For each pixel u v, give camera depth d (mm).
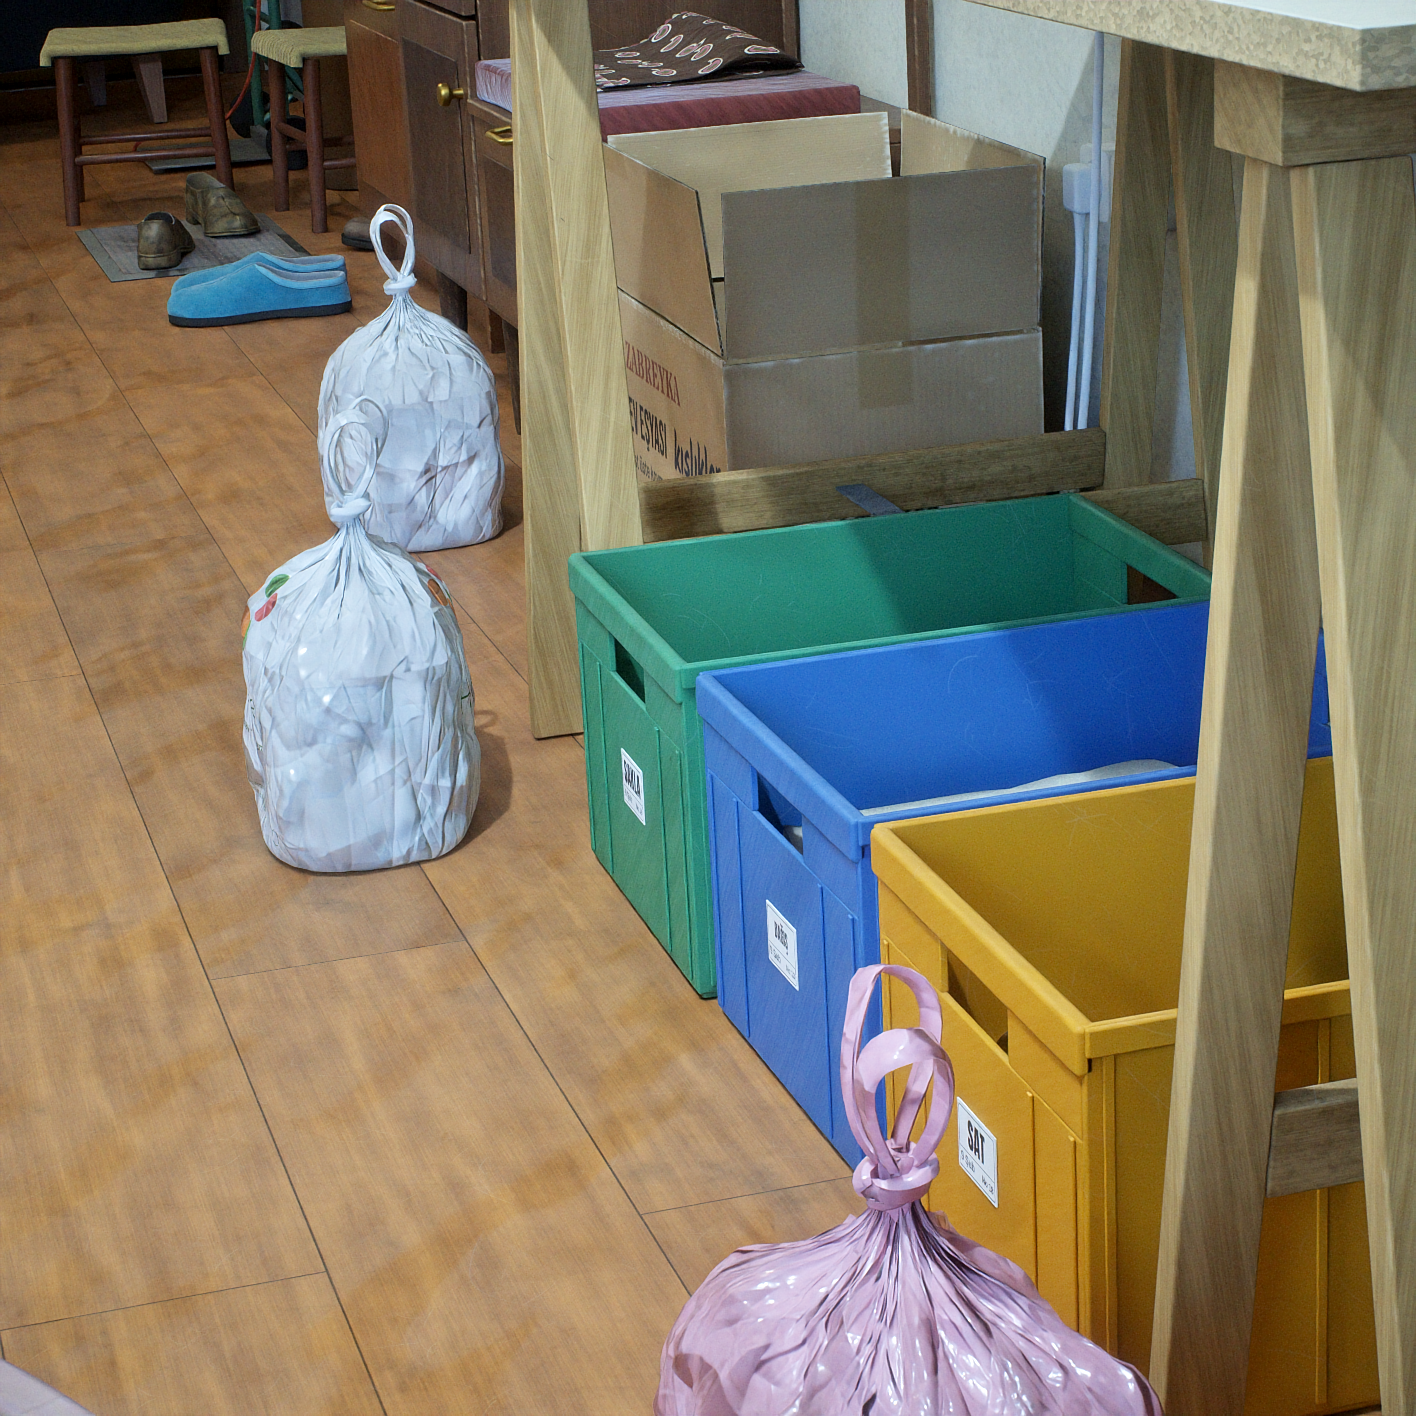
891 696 2212
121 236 5481
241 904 2493
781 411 2966
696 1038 2208
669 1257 1909
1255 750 1441
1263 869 1473
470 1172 2030
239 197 5879
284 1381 1793
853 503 2818
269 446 3969
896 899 1853
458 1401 1763
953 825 1883
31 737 2916
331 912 2467
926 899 1787
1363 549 1298
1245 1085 1527
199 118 6964
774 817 2212
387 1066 2190
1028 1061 1673
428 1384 1782
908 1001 1857
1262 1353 1673
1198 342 2658
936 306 2975
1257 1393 1680
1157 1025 1595
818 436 2982
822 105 3406
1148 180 2762
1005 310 2994
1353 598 1300
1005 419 3026
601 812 2493
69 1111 2147
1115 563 2500
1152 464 3050
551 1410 1749
